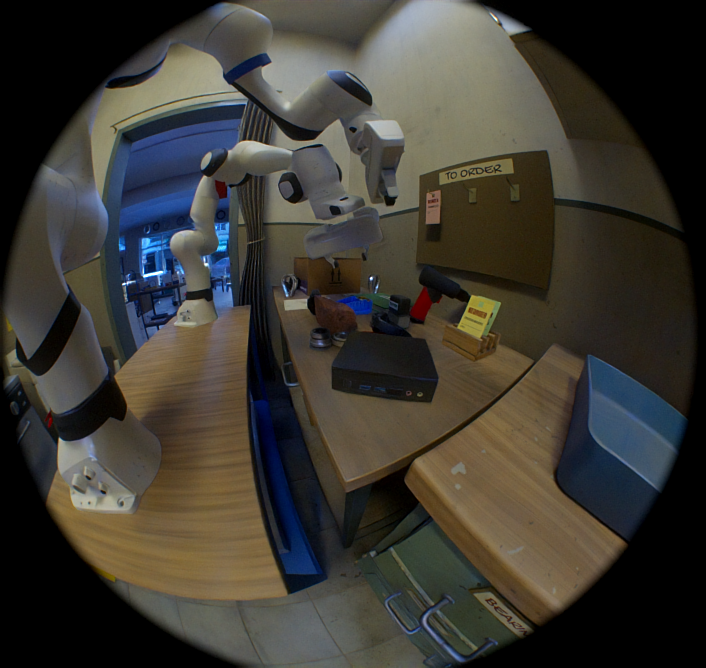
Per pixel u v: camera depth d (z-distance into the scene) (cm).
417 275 68.5
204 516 11.3
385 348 28.5
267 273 108.3
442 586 5.9
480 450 9.4
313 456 75.8
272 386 135.8
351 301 60.9
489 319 34.3
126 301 350.1
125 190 166.5
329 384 25.9
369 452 16.1
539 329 31.3
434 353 35.4
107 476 5.9
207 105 43.4
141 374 31.2
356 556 45.1
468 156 35.8
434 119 38.8
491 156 28.8
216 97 42.7
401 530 15.8
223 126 144.7
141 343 138.0
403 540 12.2
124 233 395.5
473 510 5.8
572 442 5.6
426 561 8.6
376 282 85.9
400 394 22.5
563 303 25.0
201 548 7.5
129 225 368.9
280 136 76.4
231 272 98.2
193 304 62.3
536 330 32.1
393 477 64.2
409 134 51.7
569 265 22.0
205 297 65.4
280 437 106.6
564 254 22.5
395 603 12.7
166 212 425.1
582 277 19.6
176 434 20.6
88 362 7.6
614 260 11.5
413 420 19.9
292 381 141.4
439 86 28.3
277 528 40.8
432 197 48.7
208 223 56.7
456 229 47.3
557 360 19.7
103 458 6.2
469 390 24.5
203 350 46.9
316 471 68.6
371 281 82.5
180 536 7.6
